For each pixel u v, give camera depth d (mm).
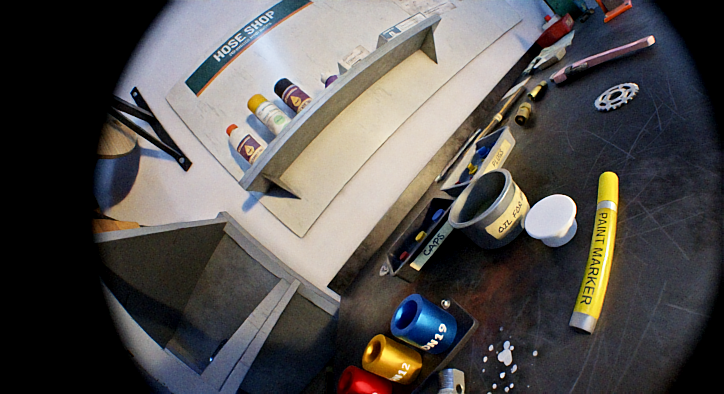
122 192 340
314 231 599
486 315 165
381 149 655
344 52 585
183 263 331
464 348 155
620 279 90
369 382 155
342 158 604
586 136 200
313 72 559
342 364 285
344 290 609
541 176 235
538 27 922
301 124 436
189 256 347
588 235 132
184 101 414
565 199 147
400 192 679
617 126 160
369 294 428
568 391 71
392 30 507
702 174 61
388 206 668
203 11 387
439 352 161
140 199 378
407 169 684
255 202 538
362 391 145
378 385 158
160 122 394
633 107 147
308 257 594
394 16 630
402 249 413
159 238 219
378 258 572
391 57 544
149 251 202
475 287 204
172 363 103
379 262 537
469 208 274
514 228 196
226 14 431
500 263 199
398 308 188
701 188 60
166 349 389
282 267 519
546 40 737
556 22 762
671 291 57
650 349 51
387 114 641
